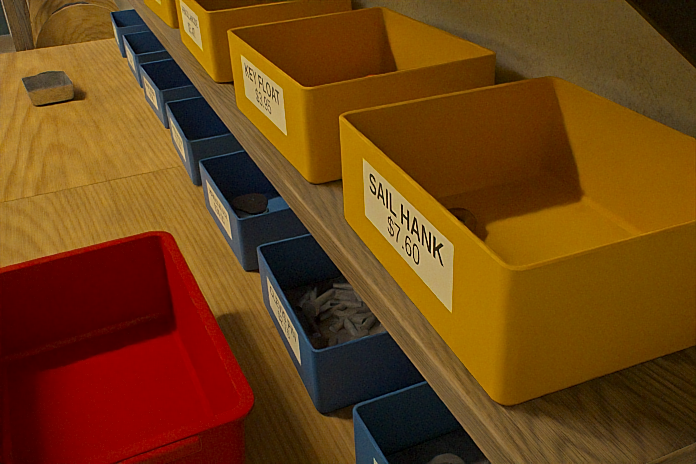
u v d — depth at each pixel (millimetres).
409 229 367
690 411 311
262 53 668
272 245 784
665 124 444
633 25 449
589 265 293
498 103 480
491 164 501
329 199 505
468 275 314
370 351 638
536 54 547
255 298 822
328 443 623
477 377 329
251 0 918
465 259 314
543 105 494
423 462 586
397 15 670
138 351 743
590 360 321
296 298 799
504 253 426
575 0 493
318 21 677
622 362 330
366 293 419
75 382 705
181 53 863
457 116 472
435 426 604
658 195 414
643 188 425
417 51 651
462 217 453
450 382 336
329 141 512
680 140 389
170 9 959
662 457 291
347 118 444
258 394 682
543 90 488
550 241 435
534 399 322
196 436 505
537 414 314
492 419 312
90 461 487
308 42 682
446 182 494
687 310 330
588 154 467
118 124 1346
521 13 553
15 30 2131
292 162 551
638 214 434
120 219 1009
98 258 744
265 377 703
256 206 942
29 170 1176
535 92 486
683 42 326
